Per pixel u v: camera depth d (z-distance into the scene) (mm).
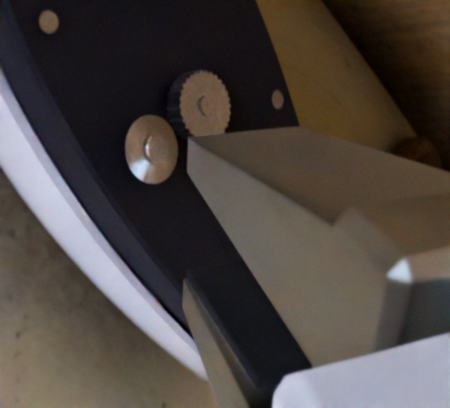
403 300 60
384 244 62
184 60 180
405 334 62
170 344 204
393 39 377
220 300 129
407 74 400
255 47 198
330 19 358
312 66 342
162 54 175
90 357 230
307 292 84
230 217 108
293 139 121
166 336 200
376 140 389
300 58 334
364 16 368
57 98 154
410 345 52
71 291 226
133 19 169
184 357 208
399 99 422
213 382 126
